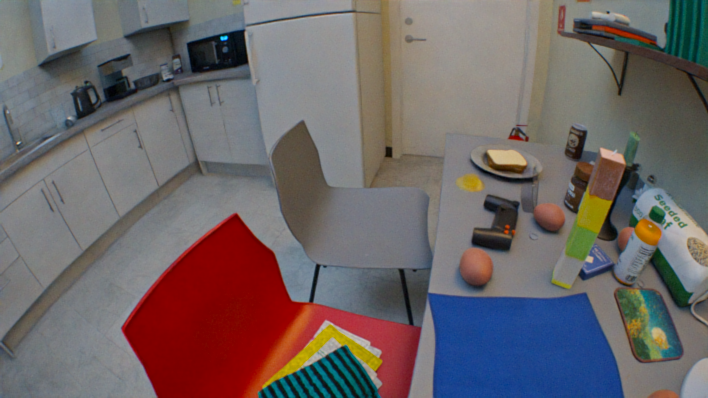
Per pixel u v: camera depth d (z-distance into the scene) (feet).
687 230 1.204
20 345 2.987
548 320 1.342
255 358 2.092
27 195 3.399
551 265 1.674
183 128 7.542
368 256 3.131
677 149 1.842
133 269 5.076
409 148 8.510
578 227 1.312
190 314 1.628
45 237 3.841
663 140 2.071
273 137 6.412
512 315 1.410
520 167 2.611
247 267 2.094
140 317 1.265
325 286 4.753
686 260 1.134
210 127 7.315
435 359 1.256
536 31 5.534
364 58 5.472
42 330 3.442
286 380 1.854
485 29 6.136
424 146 8.346
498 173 2.552
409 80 7.426
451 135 3.506
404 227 3.555
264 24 5.013
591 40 2.271
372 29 5.764
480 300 1.516
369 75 5.950
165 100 6.704
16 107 3.664
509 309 1.443
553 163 2.832
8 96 3.370
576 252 1.374
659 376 0.879
